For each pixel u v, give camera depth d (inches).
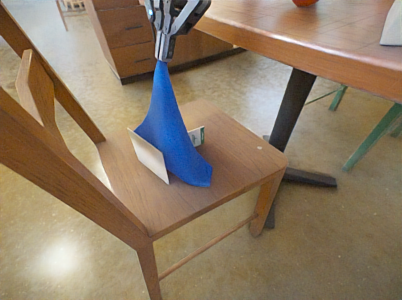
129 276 28.96
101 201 9.76
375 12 11.61
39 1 197.80
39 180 7.48
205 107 27.56
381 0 13.32
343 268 28.72
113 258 30.75
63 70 83.48
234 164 19.70
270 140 33.59
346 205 35.27
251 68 77.83
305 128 50.42
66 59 92.13
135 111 60.13
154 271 19.09
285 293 26.87
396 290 26.98
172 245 31.51
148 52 67.41
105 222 10.89
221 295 26.90
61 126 55.91
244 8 14.95
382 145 44.98
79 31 124.23
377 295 26.64
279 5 14.76
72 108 19.42
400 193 36.61
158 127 15.99
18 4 187.88
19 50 15.38
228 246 31.03
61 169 7.64
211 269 28.97
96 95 67.99
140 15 60.41
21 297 28.25
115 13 57.36
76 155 47.36
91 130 21.67
